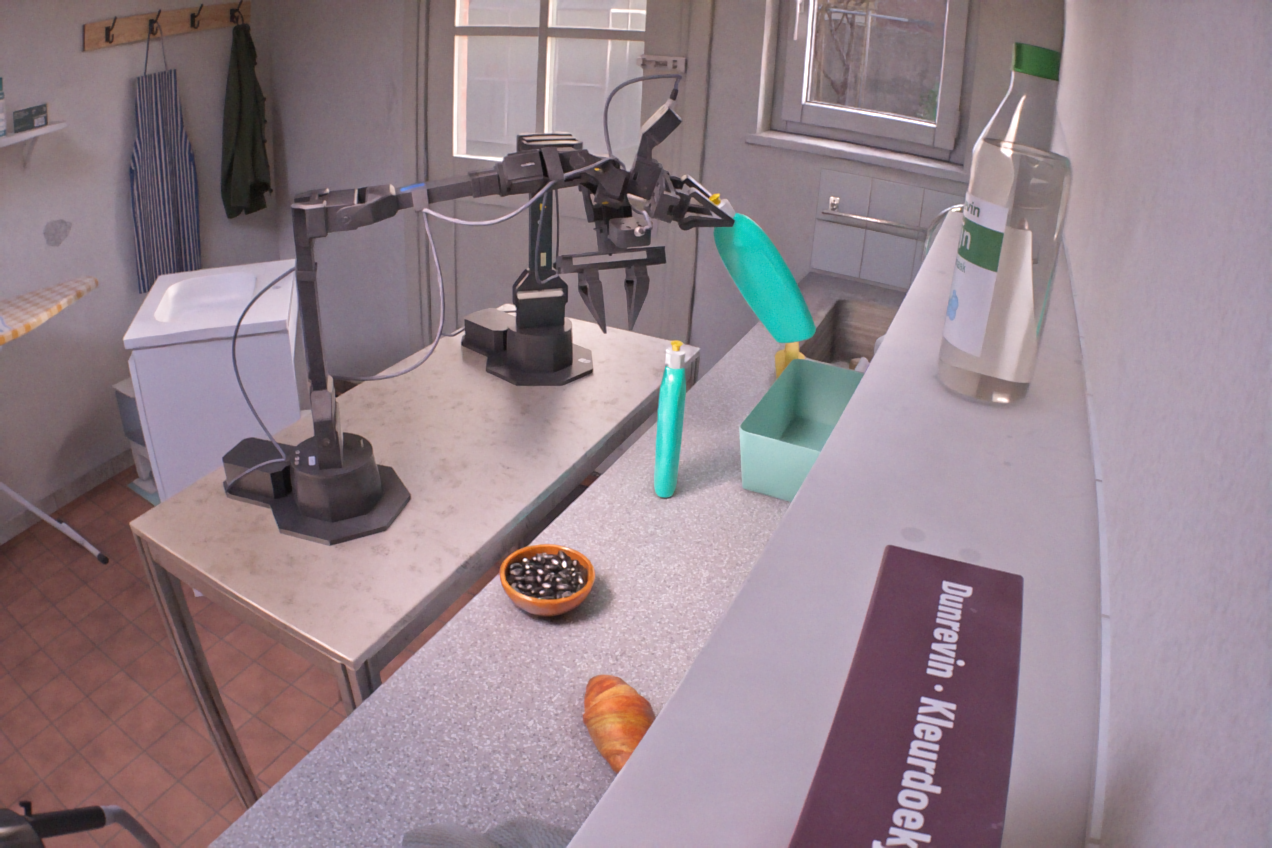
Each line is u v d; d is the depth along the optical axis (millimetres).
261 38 2905
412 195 984
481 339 1659
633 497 1275
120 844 1398
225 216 3035
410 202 990
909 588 194
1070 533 439
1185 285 355
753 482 1293
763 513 1251
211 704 1222
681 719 316
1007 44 1874
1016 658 170
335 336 3400
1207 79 331
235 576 985
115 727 1716
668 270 2582
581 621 1016
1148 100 511
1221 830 147
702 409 1549
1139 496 372
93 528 2459
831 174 2242
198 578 1003
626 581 1092
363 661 898
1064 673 335
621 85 1000
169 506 1106
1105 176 735
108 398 2689
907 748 148
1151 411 387
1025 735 302
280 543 1060
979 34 1898
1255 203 248
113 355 2672
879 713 157
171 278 2263
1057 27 1788
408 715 849
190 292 2276
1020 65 500
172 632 1149
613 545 1163
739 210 2414
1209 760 176
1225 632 201
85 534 2422
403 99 2755
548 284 1548
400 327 3203
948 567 202
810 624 371
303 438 1316
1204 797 168
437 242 2964
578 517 1220
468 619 1004
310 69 2921
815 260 2364
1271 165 229
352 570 1025
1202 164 339
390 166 2924
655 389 1552
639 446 1415
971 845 124
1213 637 210
